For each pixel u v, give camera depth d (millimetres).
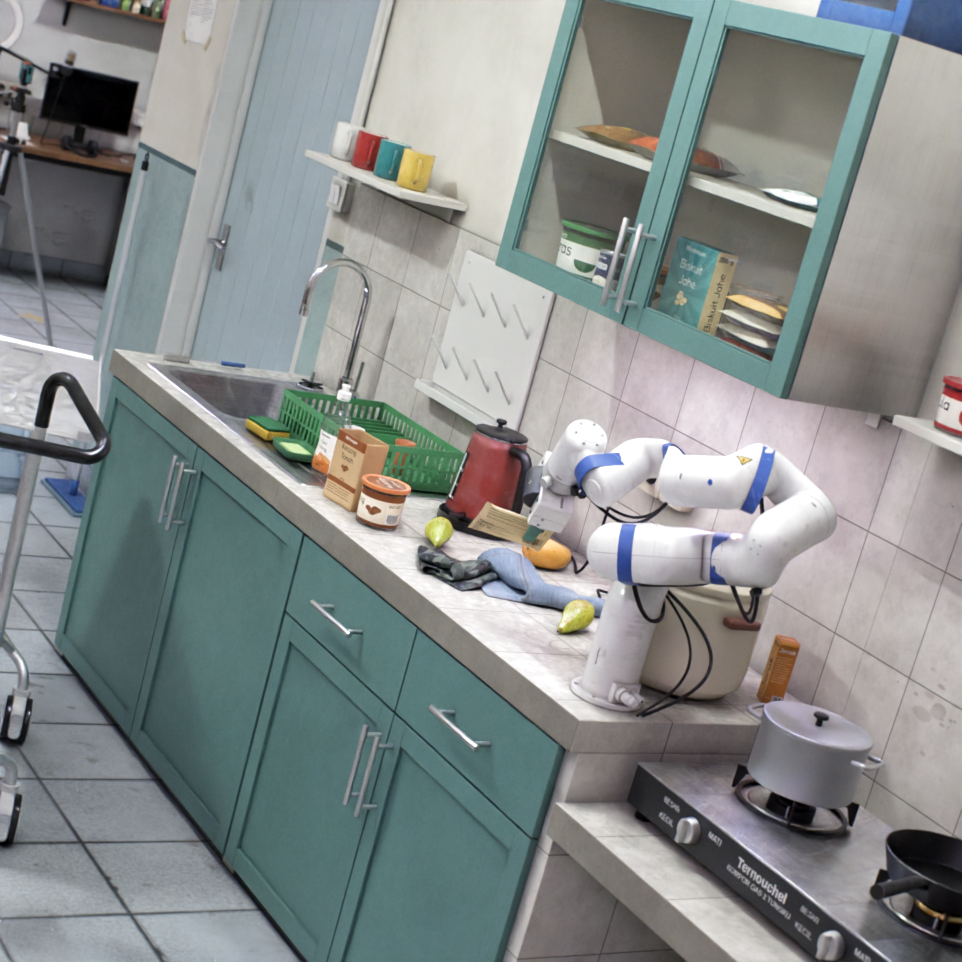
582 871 3167
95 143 9623
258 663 4021
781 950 2755
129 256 6345
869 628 3332
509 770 3199
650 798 3054
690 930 2771
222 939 3769
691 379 3808
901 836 2838
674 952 3355
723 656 3243
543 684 3170
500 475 3973
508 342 4353
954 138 3117
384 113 4976
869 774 3298
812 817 3043
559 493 3209
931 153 3102
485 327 4440
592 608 3505
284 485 3978
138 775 4410
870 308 3149
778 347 3126
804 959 2745
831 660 3403
